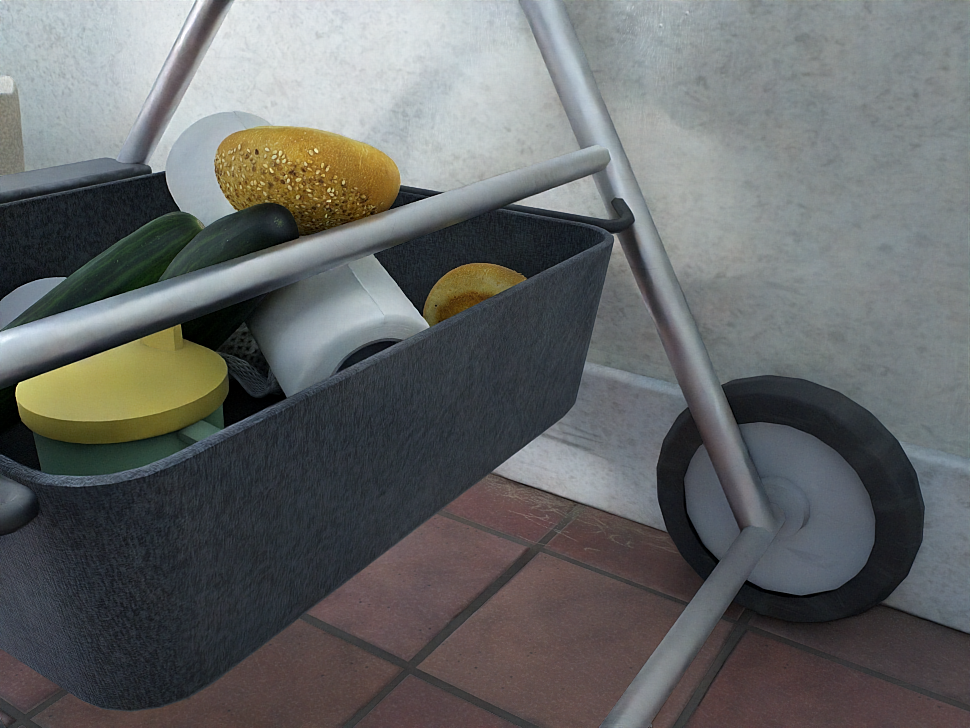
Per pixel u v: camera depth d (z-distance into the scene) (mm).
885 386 615
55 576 281
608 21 637
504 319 417
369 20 743
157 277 435
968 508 596
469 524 740
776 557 619
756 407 583
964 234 561
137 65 905
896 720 553
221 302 319
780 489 595
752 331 653
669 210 657
